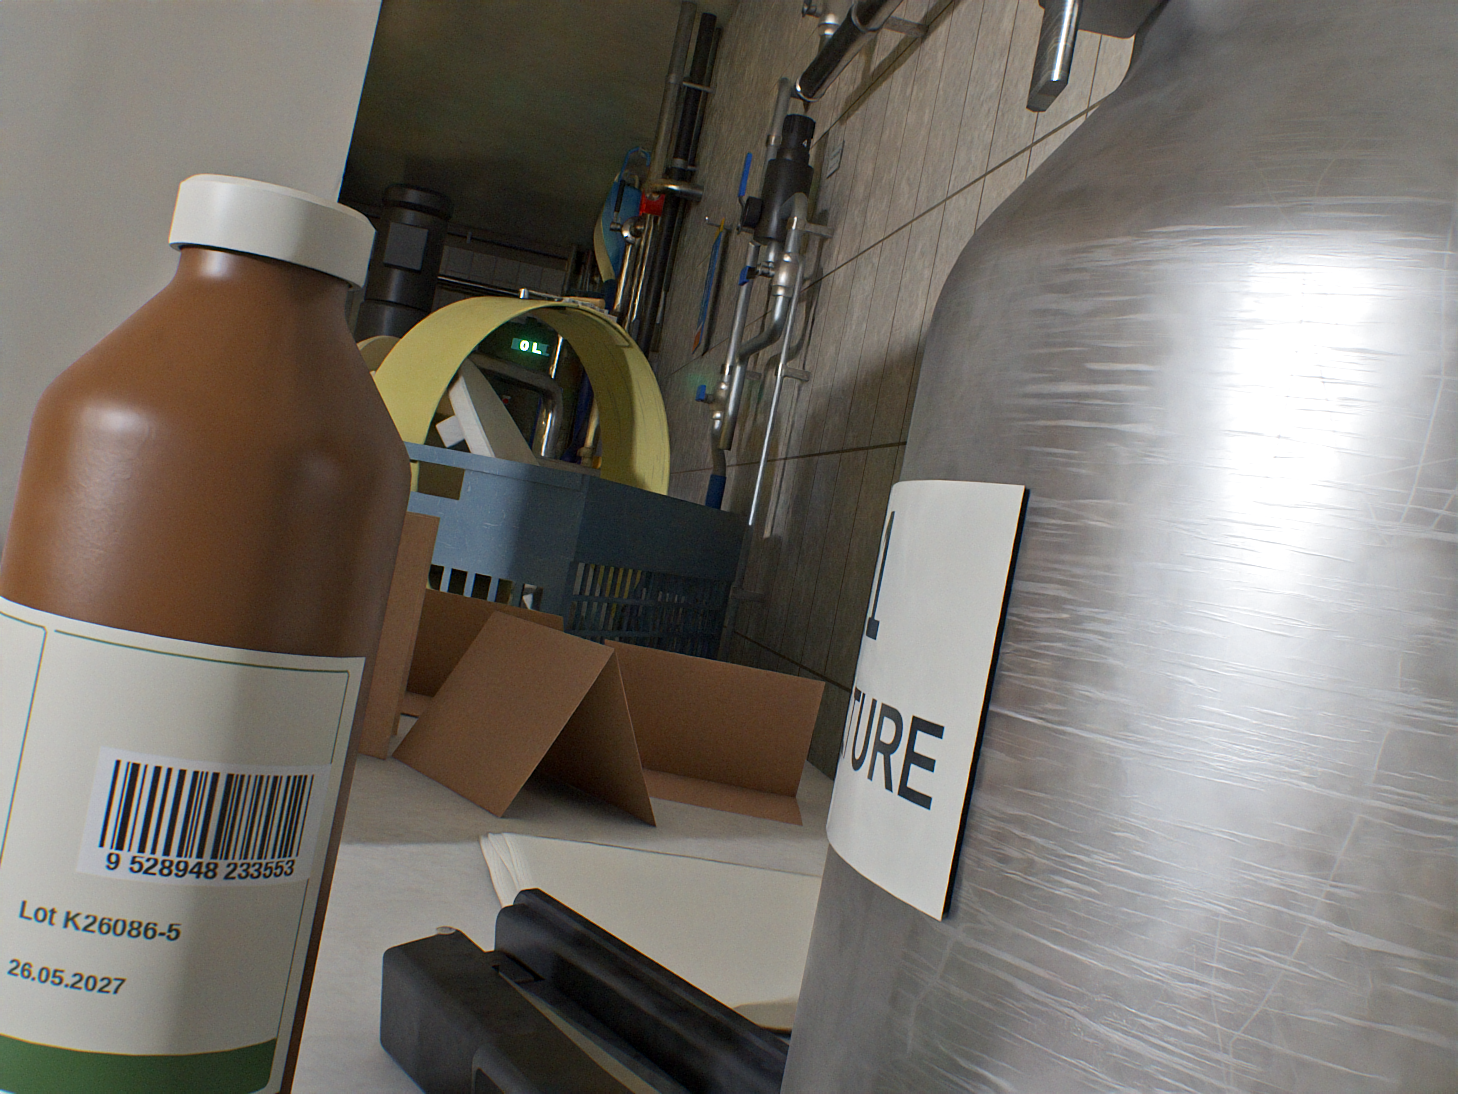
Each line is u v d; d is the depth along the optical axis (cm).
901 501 28.8
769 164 218.5
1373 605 20.1
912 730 25.8
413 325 315.3
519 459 170.4
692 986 43.4
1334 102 22.6
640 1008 43.2
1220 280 22.1
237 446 31.4
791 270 203.4
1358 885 19.8
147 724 31.0
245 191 33.3
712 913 72.6
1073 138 28.2
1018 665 23.8
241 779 31.9
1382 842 19.7
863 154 196.5
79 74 59.8
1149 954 21.2
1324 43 23.8
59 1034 30.8
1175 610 21.8
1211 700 21.2
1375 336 20.5
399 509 35.1
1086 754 22.4
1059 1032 22.0
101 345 33.3
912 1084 24.1
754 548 216.8
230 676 31.6
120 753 31.0
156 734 31.1
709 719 112.1
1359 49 23.2
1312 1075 19.8
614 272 557.2
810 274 216.2
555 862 76.3
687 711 111.8
